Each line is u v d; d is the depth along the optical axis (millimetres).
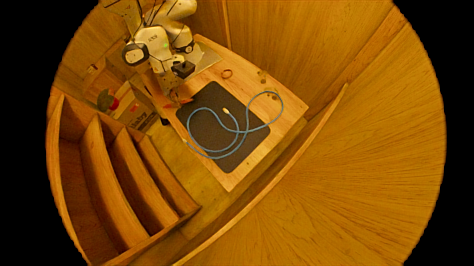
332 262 54
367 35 265
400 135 72
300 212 154
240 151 524
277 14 493
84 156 359
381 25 176
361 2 178
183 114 571
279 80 964
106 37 594
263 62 928
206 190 888
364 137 140
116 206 309
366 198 75
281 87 604
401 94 90
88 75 601
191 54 582
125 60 263
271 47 740
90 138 385
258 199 377
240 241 214
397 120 84
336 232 76
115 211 303
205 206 857
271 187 386
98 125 402
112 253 223
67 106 235
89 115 389
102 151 366
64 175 205
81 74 578
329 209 109
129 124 793
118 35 699
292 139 977
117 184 342
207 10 769
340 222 82
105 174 341
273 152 954
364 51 310
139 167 597
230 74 629
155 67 348
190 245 559
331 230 83
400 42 121
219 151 518
